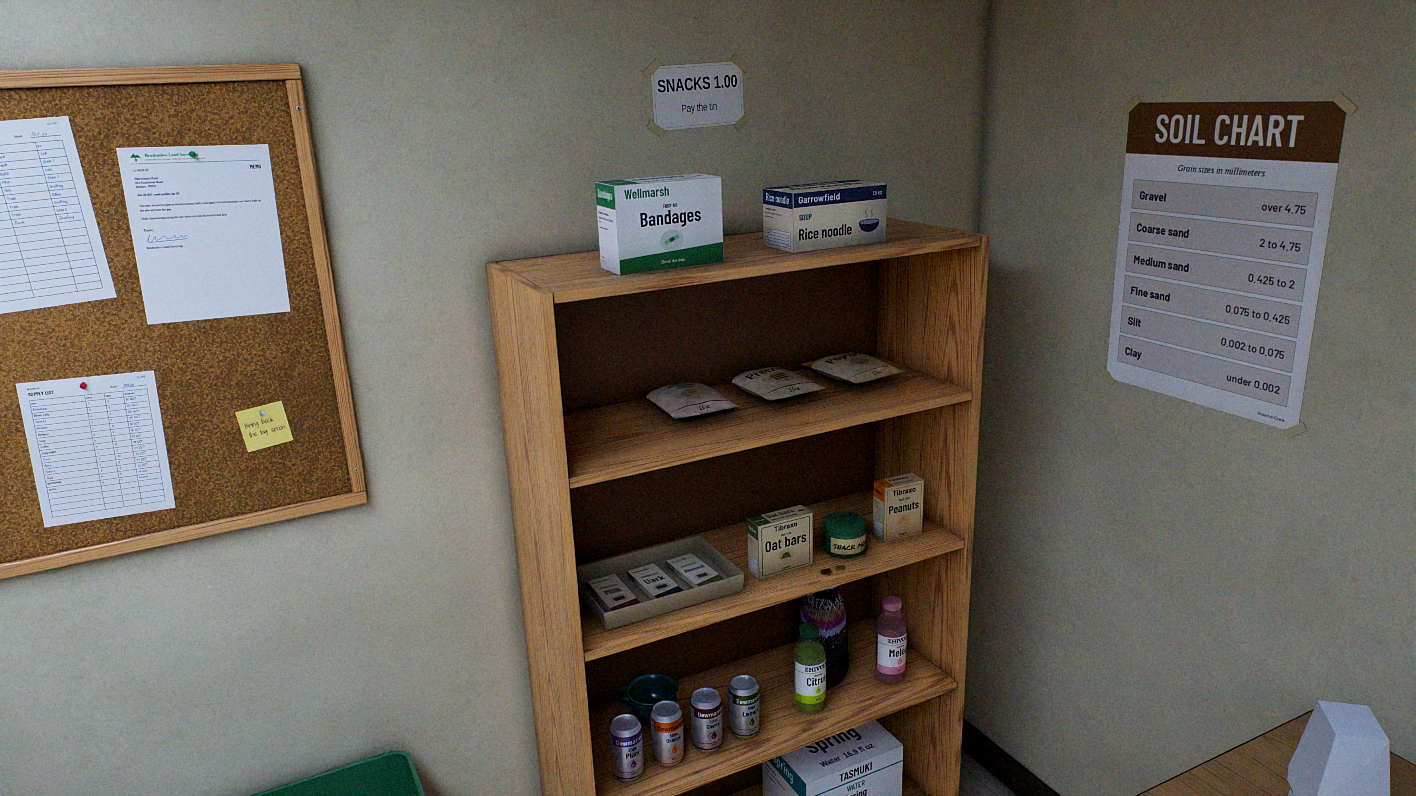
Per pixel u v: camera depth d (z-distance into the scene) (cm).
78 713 171.2
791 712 215.2
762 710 216.2
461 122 174.2
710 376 210.8
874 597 249.1
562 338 193.0
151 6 149.1
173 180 155.4
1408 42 146.2
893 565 204.8
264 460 173.1
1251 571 185.2
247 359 167.5
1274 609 182.3
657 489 212.3
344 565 185.9
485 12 171.1
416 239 176.0
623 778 194.7
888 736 232.5
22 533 159.0
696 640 228.1
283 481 175.6
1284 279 169.5
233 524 172.9
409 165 172.1
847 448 233.5
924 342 213.3
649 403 201.5
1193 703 202.6
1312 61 159.1
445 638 199.6
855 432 233.3
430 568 194.0
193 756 182.5
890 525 211.6
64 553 161.9
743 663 233.7
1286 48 162.5
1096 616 222.6
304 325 170.2
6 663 164.0
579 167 186.2
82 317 154.8
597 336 196.3
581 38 179.9
